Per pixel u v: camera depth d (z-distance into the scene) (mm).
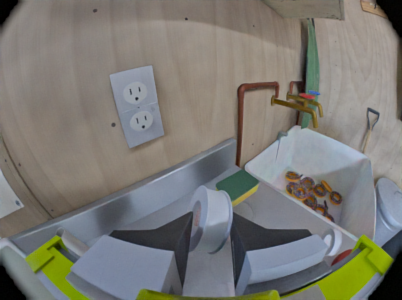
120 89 154
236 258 57
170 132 278
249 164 483
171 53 215
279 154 667
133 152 245
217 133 359
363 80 418
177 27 197
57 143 150
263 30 319
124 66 180
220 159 367
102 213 216
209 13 213
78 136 172
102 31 132
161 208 308
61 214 175
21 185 103
